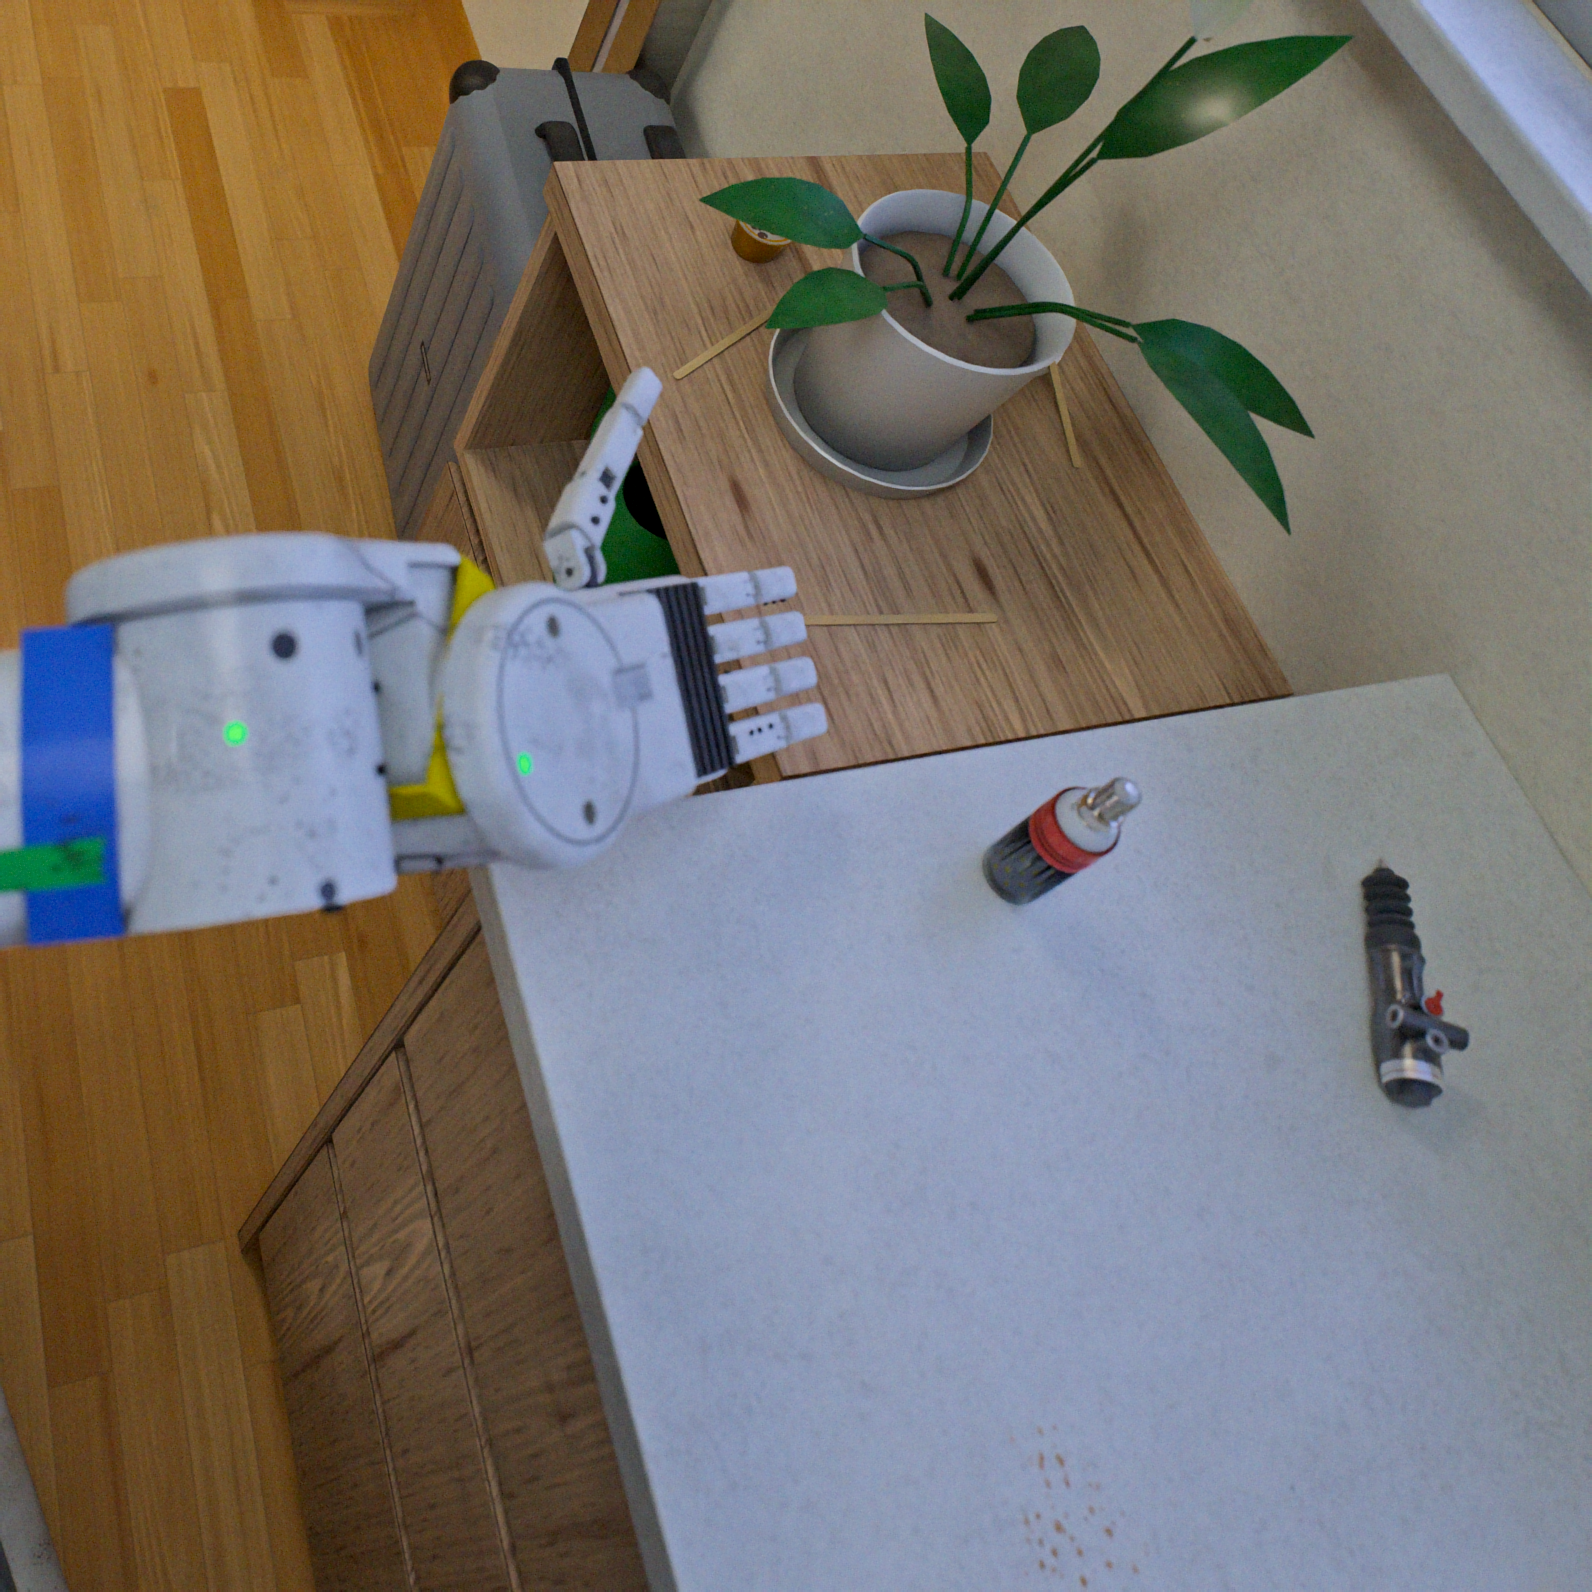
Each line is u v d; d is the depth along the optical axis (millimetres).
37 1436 1283
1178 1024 724
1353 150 918
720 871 710
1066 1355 632
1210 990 738
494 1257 753
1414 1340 669
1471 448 864
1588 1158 737
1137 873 763
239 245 2027
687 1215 625
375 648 473
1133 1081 703
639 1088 648
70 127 2070
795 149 1456
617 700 498
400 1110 886
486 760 445
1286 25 954
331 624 429
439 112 2256
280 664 416
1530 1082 752
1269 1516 617
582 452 1364
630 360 1003
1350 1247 685
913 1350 618
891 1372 612
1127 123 859
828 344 956
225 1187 1415
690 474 963
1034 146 1161
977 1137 672
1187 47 803
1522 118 802
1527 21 857
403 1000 866
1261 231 980
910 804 754
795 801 740
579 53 1723
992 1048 695
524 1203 709
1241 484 1008
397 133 2212
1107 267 1102
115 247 1977
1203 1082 711
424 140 2217
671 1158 636
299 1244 1161
